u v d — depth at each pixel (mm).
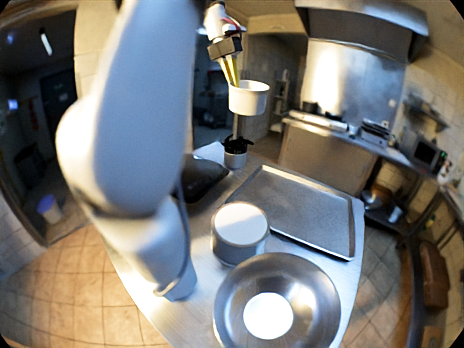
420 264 596
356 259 290
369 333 455
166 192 109
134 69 60
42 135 1944
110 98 56
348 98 1488
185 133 119
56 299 480
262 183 561
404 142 1096
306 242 330
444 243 522
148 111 75
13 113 967
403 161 906
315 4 745
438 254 483
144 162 81
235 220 311
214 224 298
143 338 543
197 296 239
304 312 196
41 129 1876
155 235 137
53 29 563
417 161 882
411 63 702
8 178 790
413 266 619
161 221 150
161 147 90
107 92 55
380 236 1235
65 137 67
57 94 1993
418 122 935
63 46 1157
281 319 198
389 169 1415
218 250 294
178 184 167
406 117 1041
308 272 229
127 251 123
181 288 209
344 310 190
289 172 642
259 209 338
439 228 714
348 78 1373
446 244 492
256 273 258
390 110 1168
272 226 396
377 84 1156
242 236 278
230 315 198
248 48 2037
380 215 1262
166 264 156
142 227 137
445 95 489
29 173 1345
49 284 543
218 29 337
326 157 1443
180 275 178
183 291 220
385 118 1253
